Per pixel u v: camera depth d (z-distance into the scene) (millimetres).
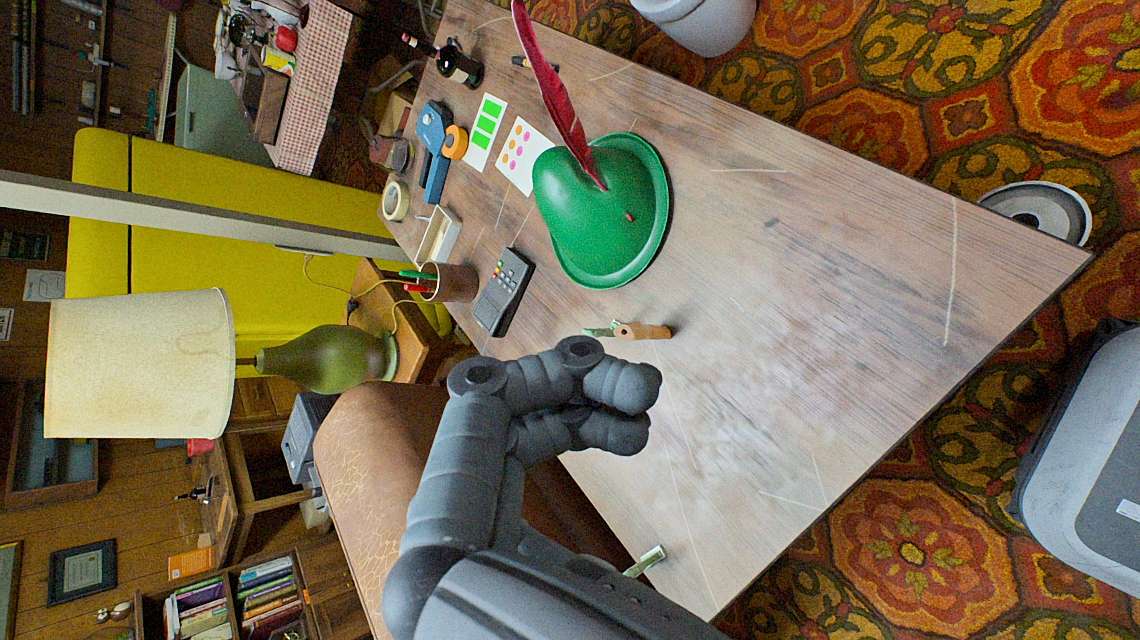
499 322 826
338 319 1855
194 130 2769
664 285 632
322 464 729
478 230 928
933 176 1019
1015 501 850
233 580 2268
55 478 2317
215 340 823
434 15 2308
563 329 758
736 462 555
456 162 991
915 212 447
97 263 1401
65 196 847
